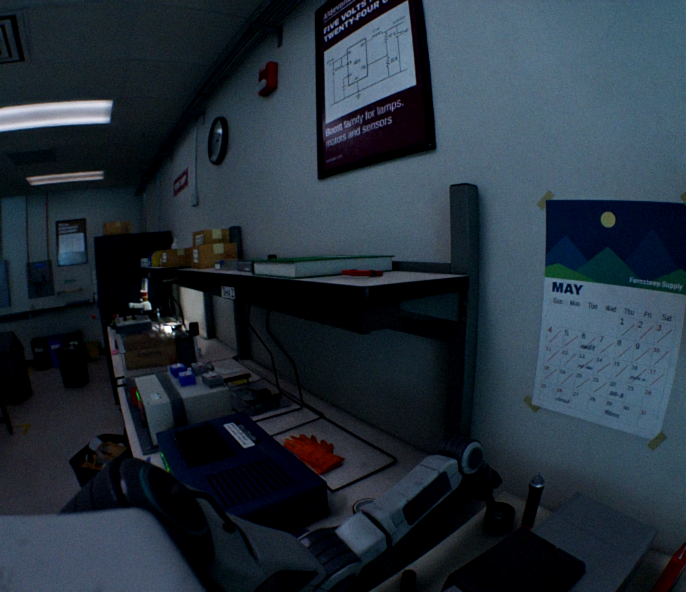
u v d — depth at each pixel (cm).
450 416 87.9
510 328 78.2
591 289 61.8
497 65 67.4
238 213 193.0
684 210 44.2
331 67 113.0
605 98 51.0
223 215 212.8
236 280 105.9
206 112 227.9
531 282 72.5
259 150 164.8
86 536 10.5
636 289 54.2
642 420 54.6
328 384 142.0
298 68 130.0
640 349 54.6
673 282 48.1
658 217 48.6
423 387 102.2
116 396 322.0
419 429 105.4
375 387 119.4
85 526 11.0
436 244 91.9
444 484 56.0
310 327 146.8
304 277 80.4
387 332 111.3
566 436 68.7
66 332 495.5
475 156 78.1
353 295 62.7
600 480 61.9
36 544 9.2
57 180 392.9
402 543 118.1
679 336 48.1
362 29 97.6
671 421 49.6
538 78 60.8
